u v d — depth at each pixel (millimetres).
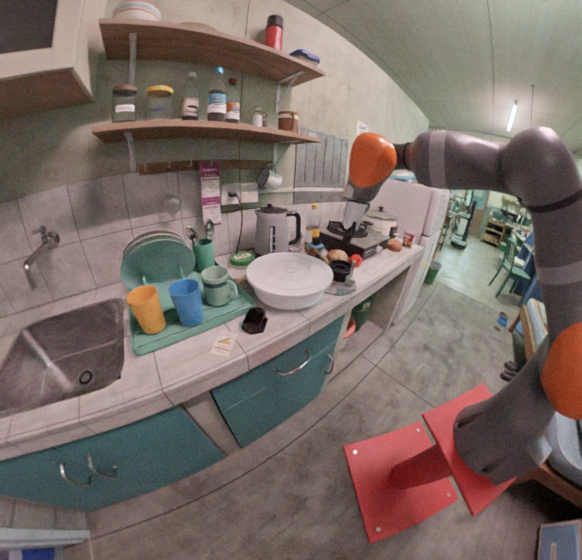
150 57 372
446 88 1650
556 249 161
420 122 1699
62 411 186
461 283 2309
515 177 199
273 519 434
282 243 826
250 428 634
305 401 882
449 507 354
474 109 1855
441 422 384
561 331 148
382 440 753
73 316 430
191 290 485
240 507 469
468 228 3500
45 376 320
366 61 924
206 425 478
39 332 345
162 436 353
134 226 596
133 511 322
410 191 1209
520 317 1258
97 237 516
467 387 954
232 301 580
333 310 599
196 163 652
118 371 313
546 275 190
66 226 427
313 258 721
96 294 532
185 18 359
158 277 562
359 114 1086
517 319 1286
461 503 347
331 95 898
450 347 1315
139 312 374
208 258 697
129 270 460
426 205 1146
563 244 147
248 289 657
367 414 912
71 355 431
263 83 668
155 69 414
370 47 1319
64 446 170
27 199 302
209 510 432
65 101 262
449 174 308
